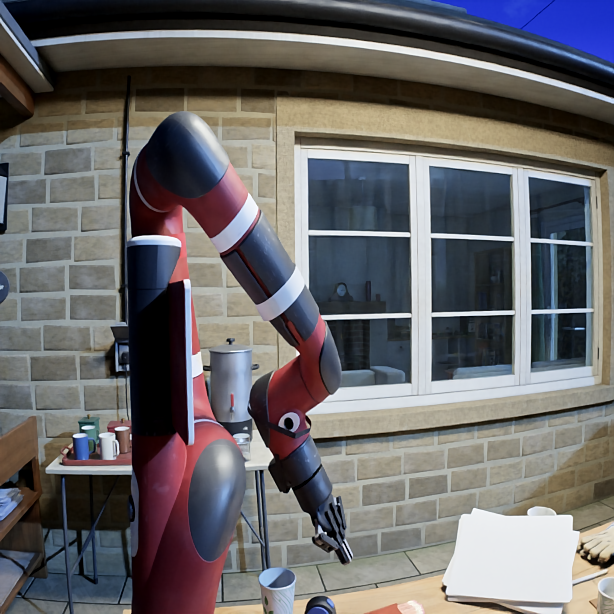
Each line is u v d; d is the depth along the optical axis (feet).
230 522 2.127
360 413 9.449
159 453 2.054
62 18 6.784
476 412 9.696
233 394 7.536
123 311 8.467
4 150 7.938
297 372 2.842
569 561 3.016
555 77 8.750
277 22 7.599
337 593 8.233
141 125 8.454
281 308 2.529
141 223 2.633
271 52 8.253
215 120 8.720
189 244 8.680
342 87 9.167
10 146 7.957
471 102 9.724
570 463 10.443
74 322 8.300
